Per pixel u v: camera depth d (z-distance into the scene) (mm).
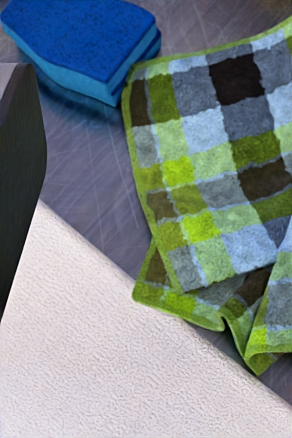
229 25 600
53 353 480
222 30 598
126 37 540
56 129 568
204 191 527
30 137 114
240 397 452
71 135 564
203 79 573
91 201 537
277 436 436
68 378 470
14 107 105
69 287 502
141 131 555
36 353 480
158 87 571
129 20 547
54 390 467
